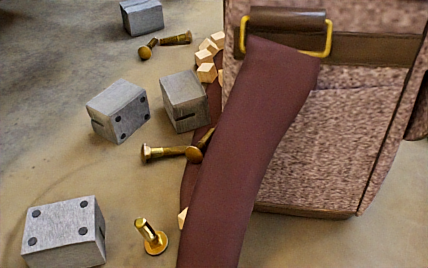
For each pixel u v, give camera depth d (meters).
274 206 0.373
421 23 0.227
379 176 0.322
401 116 0.276
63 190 0.422
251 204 0.274
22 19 0.731
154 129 0.489
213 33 0.663
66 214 0.344
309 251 0.358
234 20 0.244
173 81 0.482
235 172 0.258
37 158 0.460
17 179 0.437
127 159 0.453
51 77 0.584
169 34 0.666
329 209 0.364
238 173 0.259
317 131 0.290
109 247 0.369
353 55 0.246
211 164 0.256
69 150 0.467
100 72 0.589
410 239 0.364
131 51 0.630
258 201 0.374
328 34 0.230
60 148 0.471
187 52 0.621
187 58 0.608
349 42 0.240
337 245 0.362
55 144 0.476
